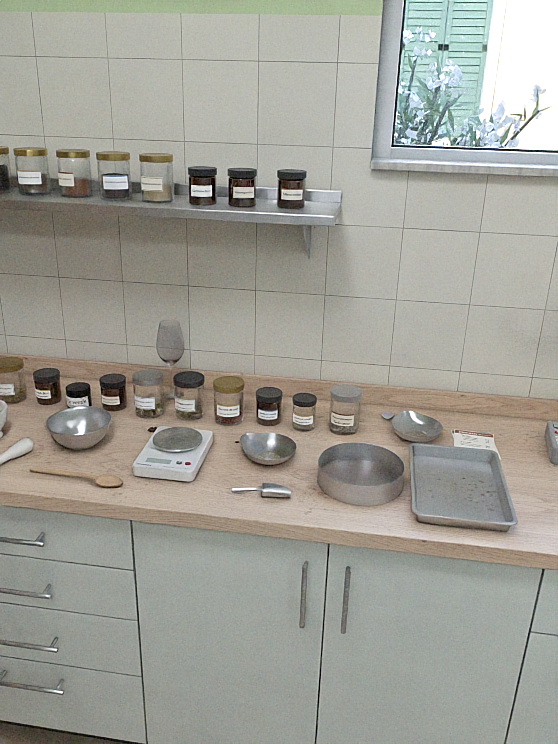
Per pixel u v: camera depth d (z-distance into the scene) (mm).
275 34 1671
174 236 1910
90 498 1507
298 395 1830
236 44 1694
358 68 1671
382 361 1956
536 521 1467
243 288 1937
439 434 1828
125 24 1716
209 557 1530
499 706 1564
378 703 1619
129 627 1652
